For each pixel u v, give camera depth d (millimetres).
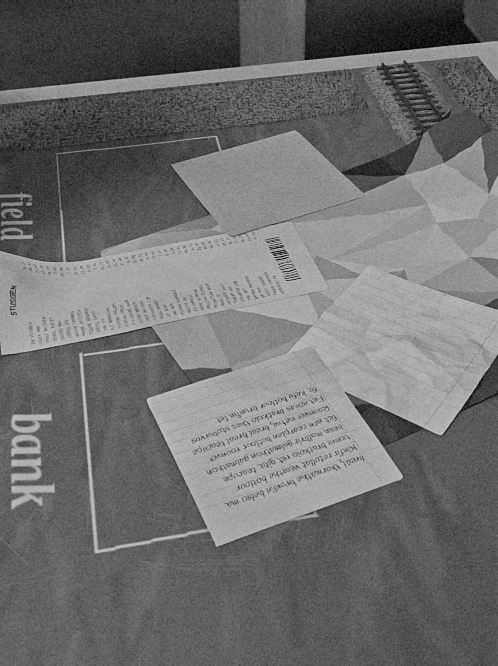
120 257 584
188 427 481
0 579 418
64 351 525
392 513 441
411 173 641
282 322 539
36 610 407
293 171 652
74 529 437
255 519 439
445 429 477
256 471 459
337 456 465
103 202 630
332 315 540
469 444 471
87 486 455
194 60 2554
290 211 617
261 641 394
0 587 415
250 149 674
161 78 805
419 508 443
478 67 759
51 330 537
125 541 432
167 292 559
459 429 478
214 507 444
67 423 485
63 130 698
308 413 486
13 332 533
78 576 419
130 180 648
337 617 402
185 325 538
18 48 2622
